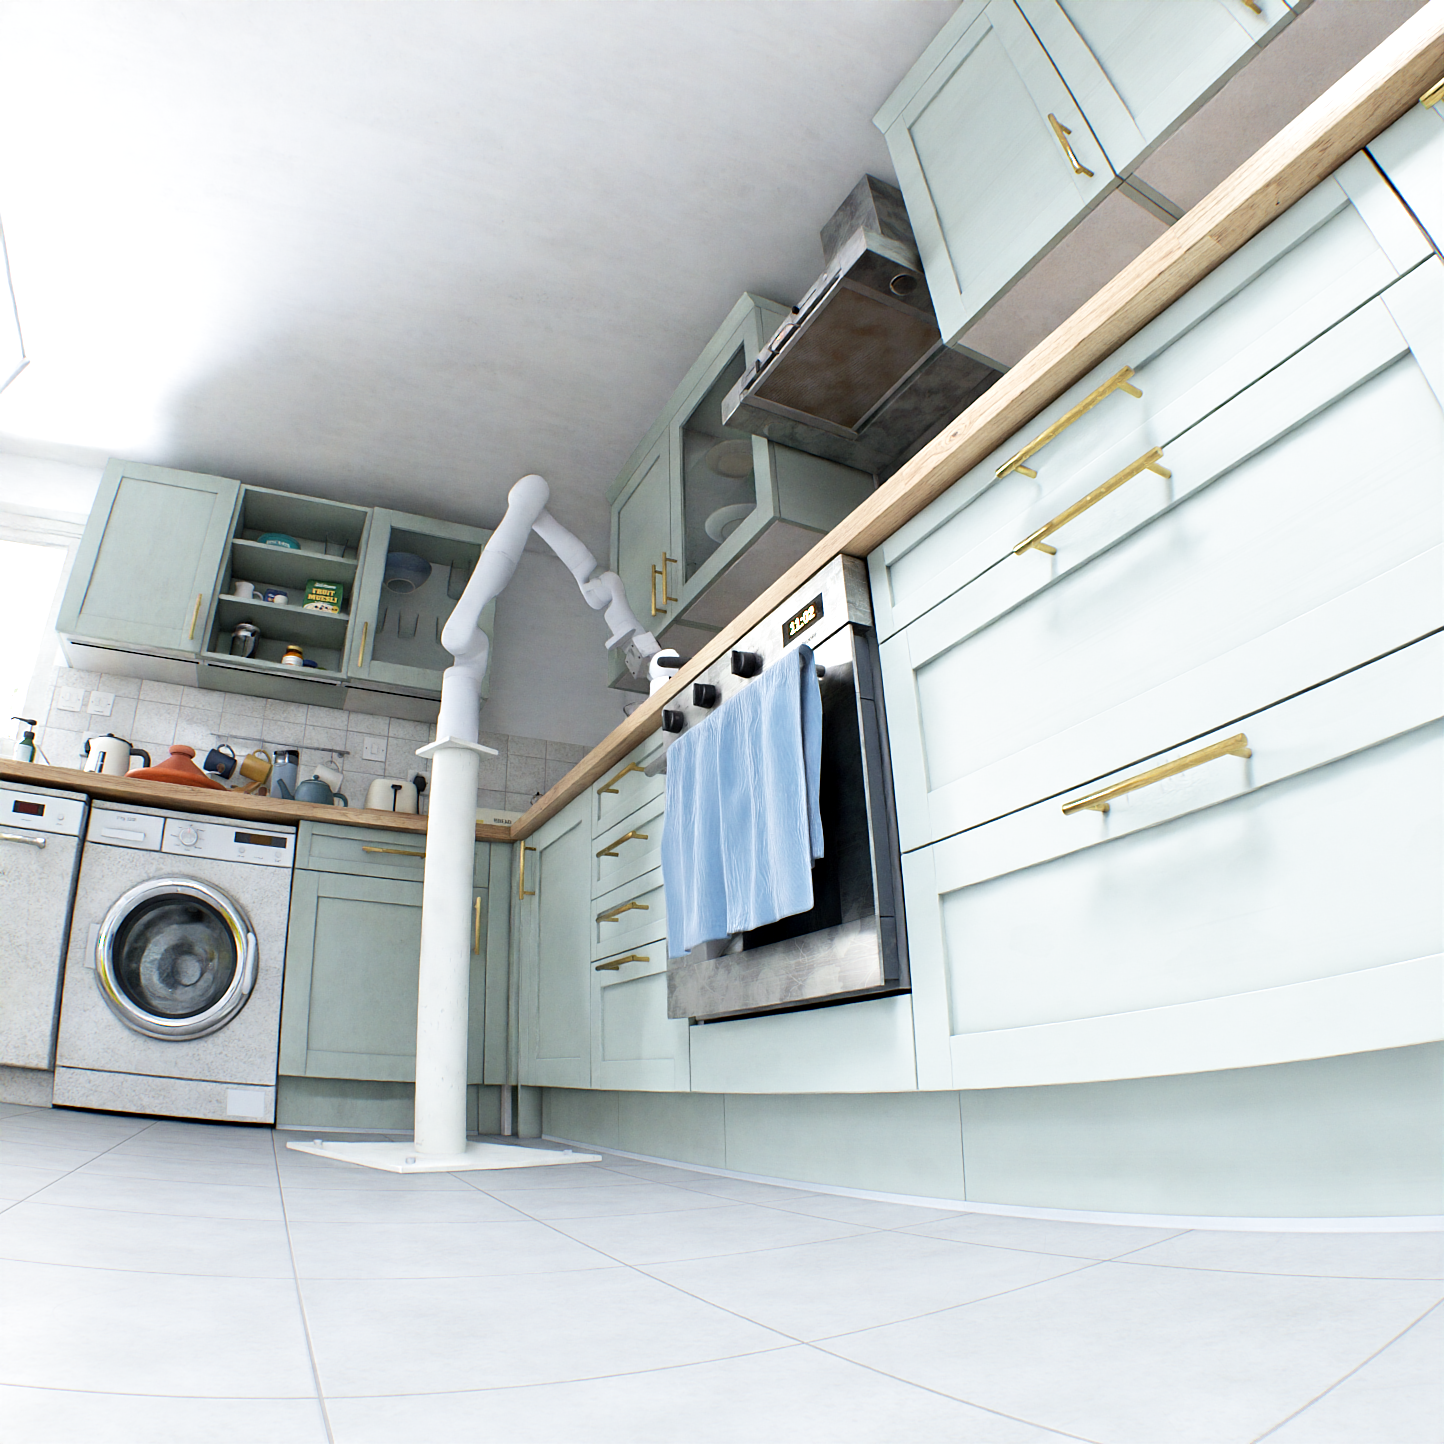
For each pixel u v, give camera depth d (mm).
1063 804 808
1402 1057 554
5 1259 530
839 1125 1196
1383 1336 338
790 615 1332
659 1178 1436
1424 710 537
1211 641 731
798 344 1847
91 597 2603
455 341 2635
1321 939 593
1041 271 1365
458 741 1985
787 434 2112
